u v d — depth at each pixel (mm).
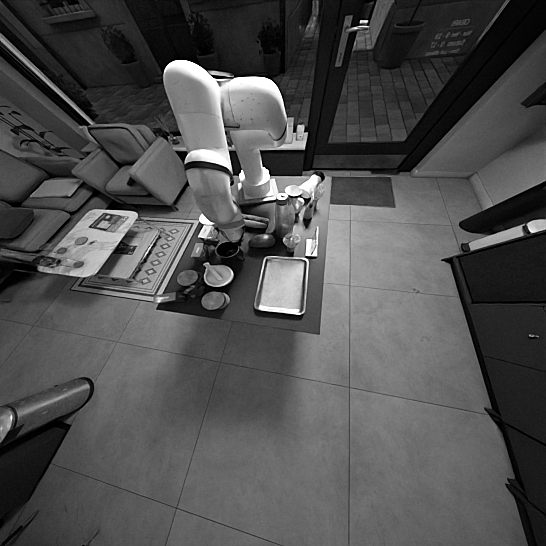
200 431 953
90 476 911
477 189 1515
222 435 936
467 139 1298
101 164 1456
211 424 963
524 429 725
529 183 1176
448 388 936
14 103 1480
